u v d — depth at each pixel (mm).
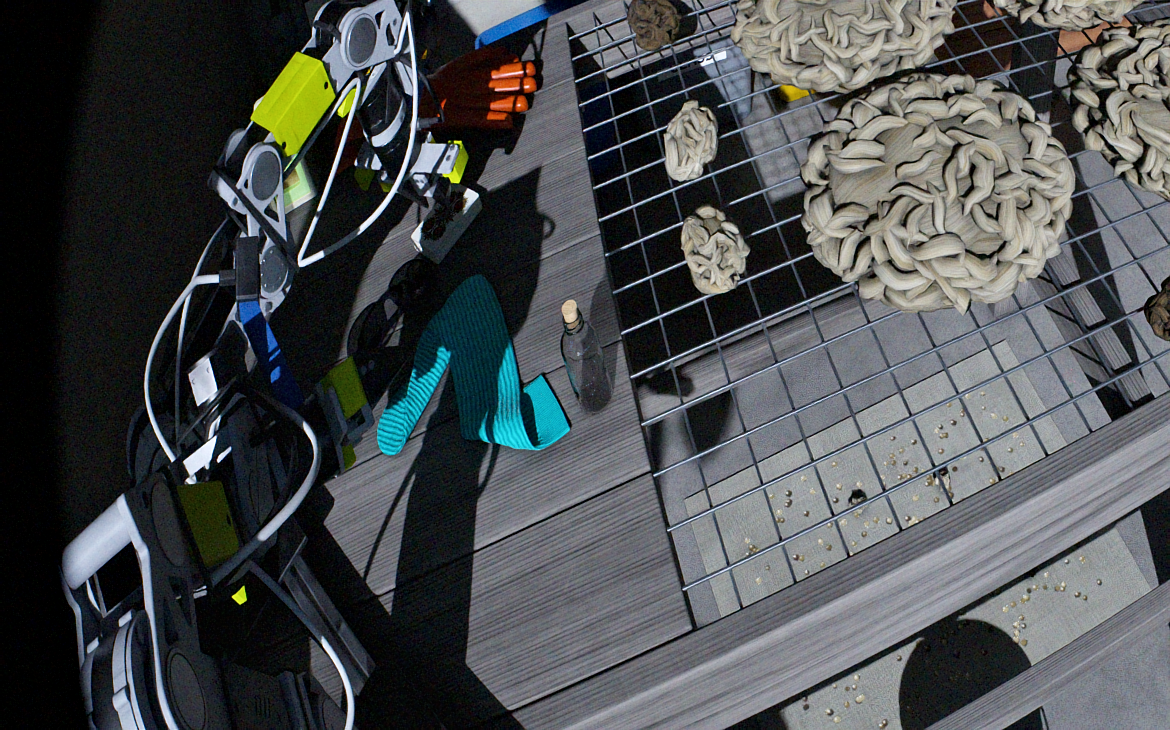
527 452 747
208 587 290
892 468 1801
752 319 1993
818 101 1052
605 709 627
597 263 881
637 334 1945
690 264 856
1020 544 805
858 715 1510
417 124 746
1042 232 845
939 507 1759
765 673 712
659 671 650
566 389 790
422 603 648
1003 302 2026
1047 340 2022
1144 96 956
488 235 895
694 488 1739
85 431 719
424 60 748
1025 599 1661
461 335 800
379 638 622
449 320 798
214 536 327
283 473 460
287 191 888
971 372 1951
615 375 804
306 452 473
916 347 1983
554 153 976
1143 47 998
